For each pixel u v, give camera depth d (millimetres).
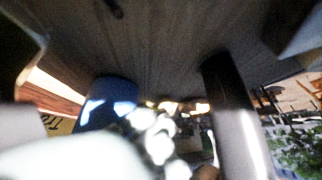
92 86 99
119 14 52
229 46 78
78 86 134
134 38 68
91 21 54
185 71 113
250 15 54
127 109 102
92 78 116
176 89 164
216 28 63
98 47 73
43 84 120
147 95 186
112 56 83
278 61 99
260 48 80
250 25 60
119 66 97
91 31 60
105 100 89
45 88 133
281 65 106
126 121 63
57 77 107
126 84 112
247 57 92
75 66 92
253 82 152
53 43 64
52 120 198
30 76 100
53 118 200
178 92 179
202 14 54
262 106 1258
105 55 81
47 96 139
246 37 70
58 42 64
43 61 80
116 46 73
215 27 62
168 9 51
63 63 86
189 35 68
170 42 73
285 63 102
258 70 117
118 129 63
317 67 73
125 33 64
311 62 67
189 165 3530
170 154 54
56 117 207
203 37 70
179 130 6122
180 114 429
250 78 138
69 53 75
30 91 112
